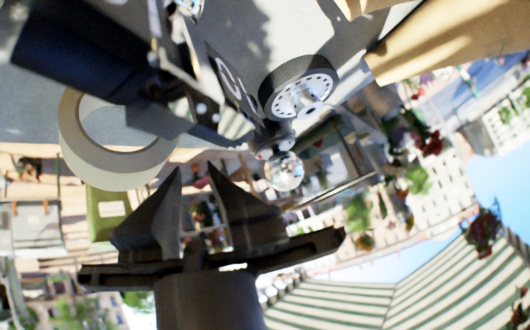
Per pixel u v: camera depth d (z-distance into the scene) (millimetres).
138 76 76
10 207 1010
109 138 280
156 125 103
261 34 217
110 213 1608
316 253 115
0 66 105
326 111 462
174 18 107
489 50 149
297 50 258
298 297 2942
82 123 229
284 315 2504
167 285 86
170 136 116
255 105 173
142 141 322
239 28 201
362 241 1027
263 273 115
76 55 53
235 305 81
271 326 2288
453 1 152
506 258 736
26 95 149
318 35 242
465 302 882
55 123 204
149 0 82
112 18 54
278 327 2240
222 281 88
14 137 181
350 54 297
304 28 225
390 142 913
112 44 59
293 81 272
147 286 103
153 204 124
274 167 384
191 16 122
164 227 125
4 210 950
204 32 191
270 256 121
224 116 99
